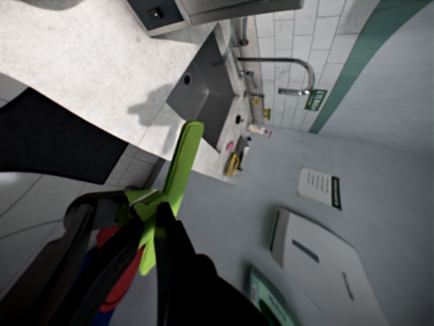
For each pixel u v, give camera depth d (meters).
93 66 0.181
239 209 0.903
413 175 0.657
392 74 0.429
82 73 0.170
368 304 0.481
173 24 0.189
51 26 0.133
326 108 0.731
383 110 0.554
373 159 0.735
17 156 0.571
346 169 0.765
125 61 0.222
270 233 0.734
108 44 0.195
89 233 0.056
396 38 0.356
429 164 0.665
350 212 0.650
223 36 0.525
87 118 0.181
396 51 0.378
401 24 0.329
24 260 0.649
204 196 1.064
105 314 0.785
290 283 0.597
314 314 0.550
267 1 0.113
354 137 0.807
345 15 0.368
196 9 0.154
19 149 0.574
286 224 0.662
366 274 0.505
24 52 0.117
